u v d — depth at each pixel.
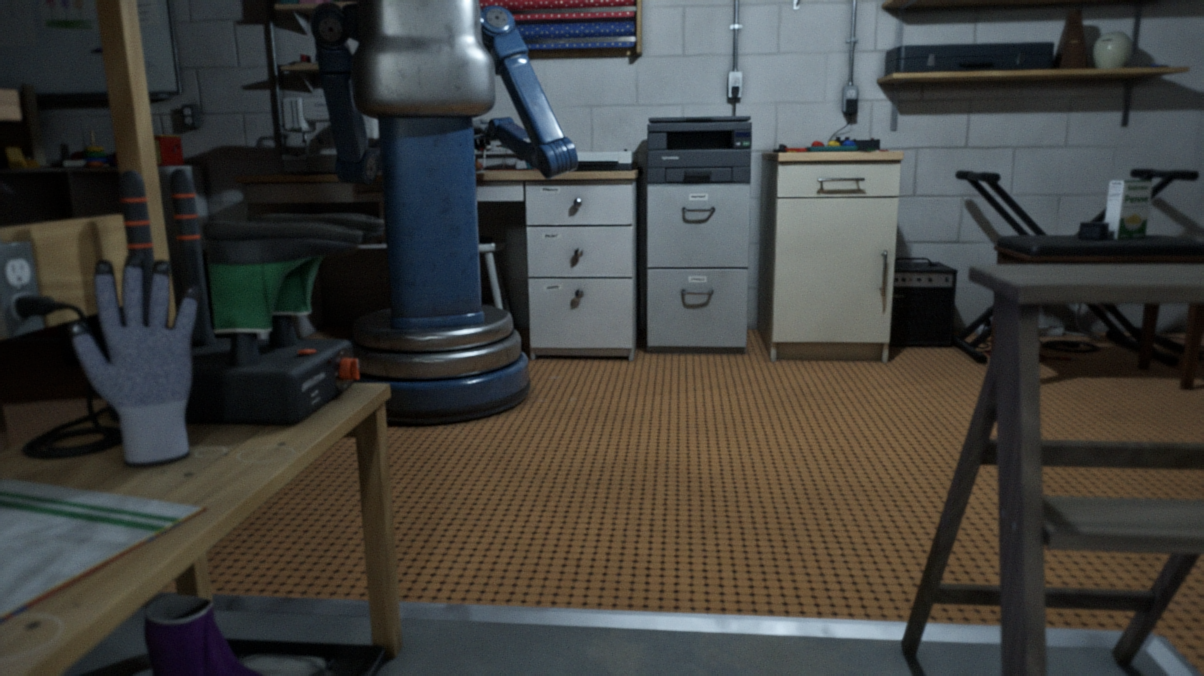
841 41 3.500
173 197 1.191
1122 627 1.411
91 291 1.141
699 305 3.293
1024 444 0.831
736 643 1.391
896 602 1.498
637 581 1.584
